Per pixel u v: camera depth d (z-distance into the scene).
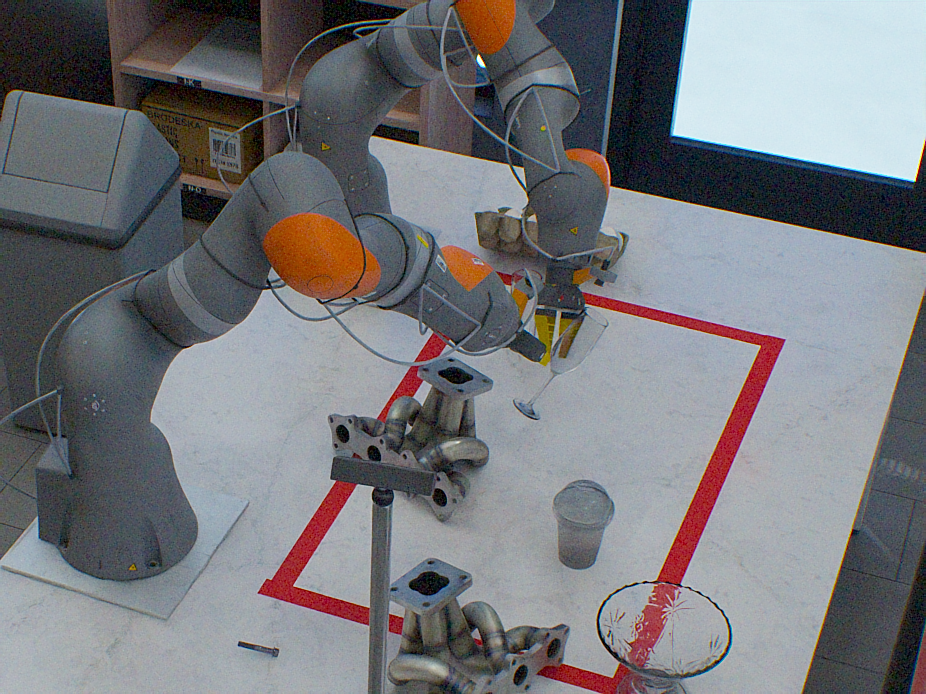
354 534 3.054
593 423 3.286
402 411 3.170
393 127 5.073
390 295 2.704
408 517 3.087
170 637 2.865
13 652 2.841
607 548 3.023
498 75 3.147
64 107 4.042
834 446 3.230
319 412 3.316
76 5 4.996
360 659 2.825
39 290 4.180
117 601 2.917
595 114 4.947
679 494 3.130
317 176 2.561
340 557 3.009
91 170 4.015
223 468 3.192
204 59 4.992
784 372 3.404
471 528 3.064
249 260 2.637
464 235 3.784
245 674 2.801
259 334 3.509
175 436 3.263
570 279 3.123
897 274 3.660
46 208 4.038
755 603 2.918
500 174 3.977
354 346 3.476
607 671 2.802
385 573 2.228
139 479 2.870
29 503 4.271
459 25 3.160
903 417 4.509
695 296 3.603
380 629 2.291
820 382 3.379
